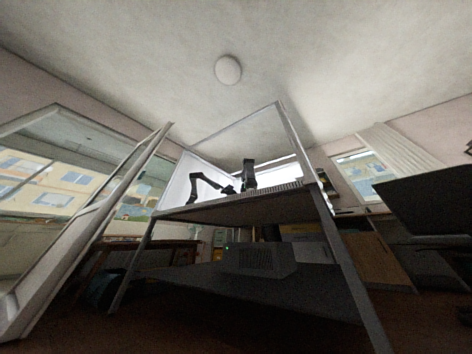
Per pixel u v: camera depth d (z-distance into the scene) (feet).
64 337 1.830
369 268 3.636
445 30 4.285
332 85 5.747
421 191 2.457
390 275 3.380
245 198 2.082
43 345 1.689
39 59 4.815
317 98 6.258
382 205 5.640
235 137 8.495
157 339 1.766
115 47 4.549
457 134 5.586
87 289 2.993
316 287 1.768
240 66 5.085
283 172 6.574
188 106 6.537
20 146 7.220
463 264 3.498
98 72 5.201
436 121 6.243
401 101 6.448
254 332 1.876
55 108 5.018
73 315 2.403
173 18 3.982
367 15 3.979
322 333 1.835
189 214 3.488
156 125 7.556
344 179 7.299
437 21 4.106
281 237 6.718
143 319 2.242
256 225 5.506
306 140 8.832
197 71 5.214
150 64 4.992
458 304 2.604
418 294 3.054
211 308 2.588
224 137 8.482
